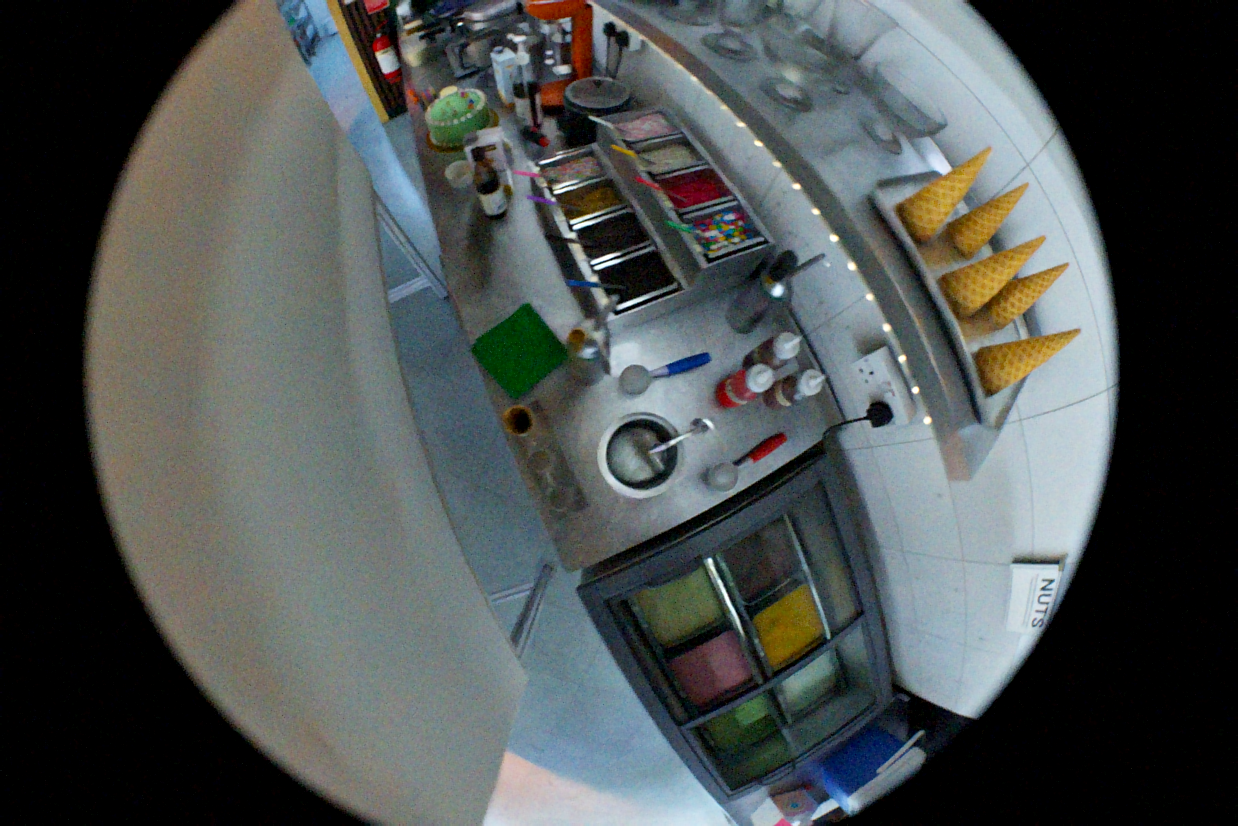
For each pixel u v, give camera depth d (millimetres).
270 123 362
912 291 239
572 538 697
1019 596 206
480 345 774
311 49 2819
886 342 536
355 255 705
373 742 167
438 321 1760
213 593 123
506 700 466
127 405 94
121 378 90
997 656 199
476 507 1534
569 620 1408
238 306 286
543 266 853
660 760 1148
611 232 784
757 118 297
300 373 395
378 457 536
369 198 892
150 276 134
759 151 636
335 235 617
